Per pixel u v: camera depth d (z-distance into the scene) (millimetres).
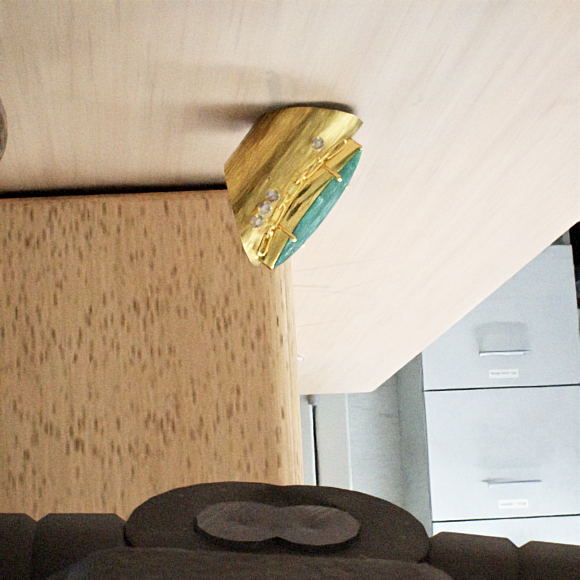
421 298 571
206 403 381
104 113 335
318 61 309
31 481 376
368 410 4007
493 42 303
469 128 360
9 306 384
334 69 314
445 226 458
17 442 378
